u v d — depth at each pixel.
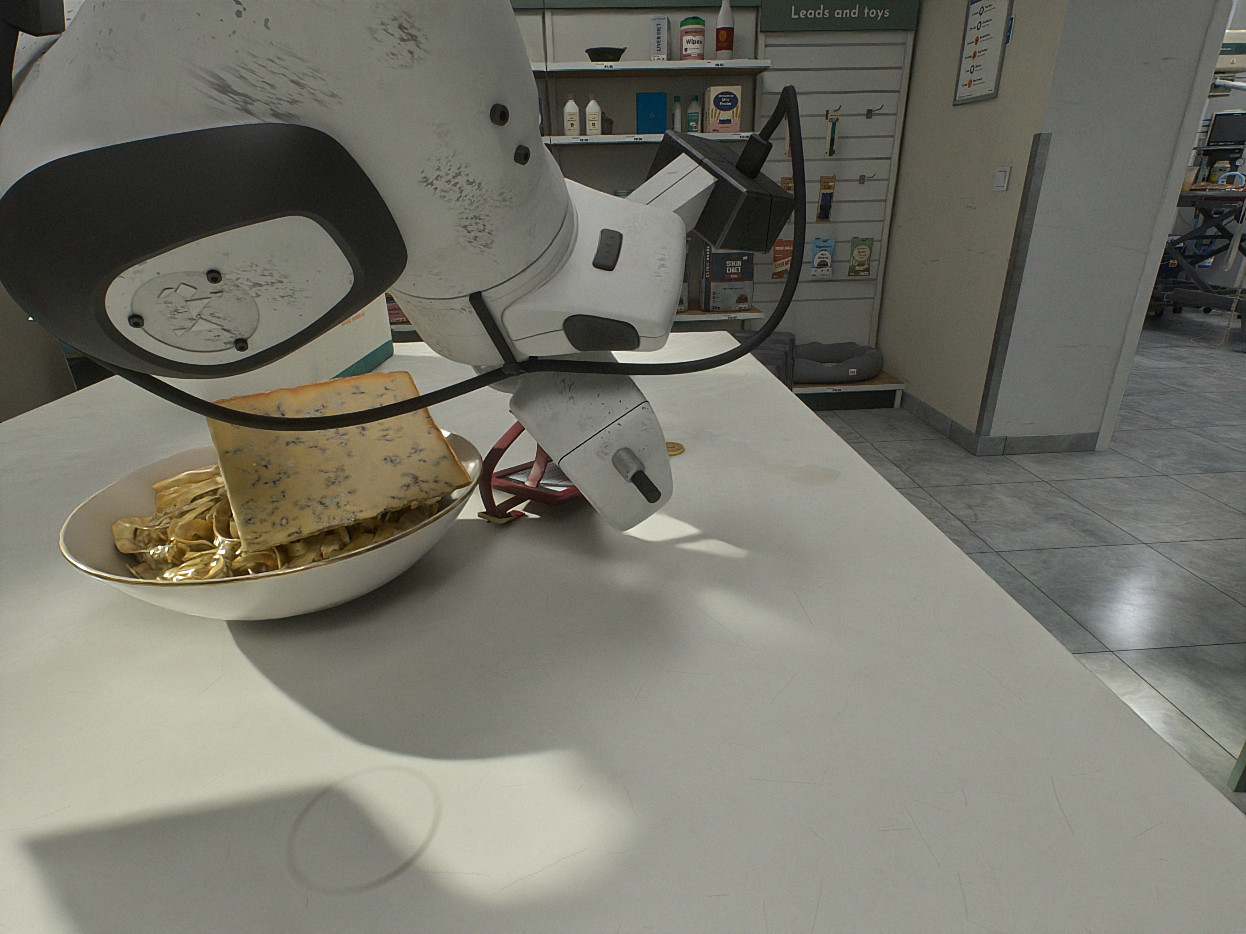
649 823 0.221
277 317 0.215
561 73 3.043
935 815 0.221
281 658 0.304
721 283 3.251
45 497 0.473
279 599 0.281
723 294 3.269
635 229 0.288
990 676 0.282
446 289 0.257
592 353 0.328
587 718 0.265
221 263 0.193
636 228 0.289
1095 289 2.645
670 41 3.153
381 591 0.353
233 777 0.242
